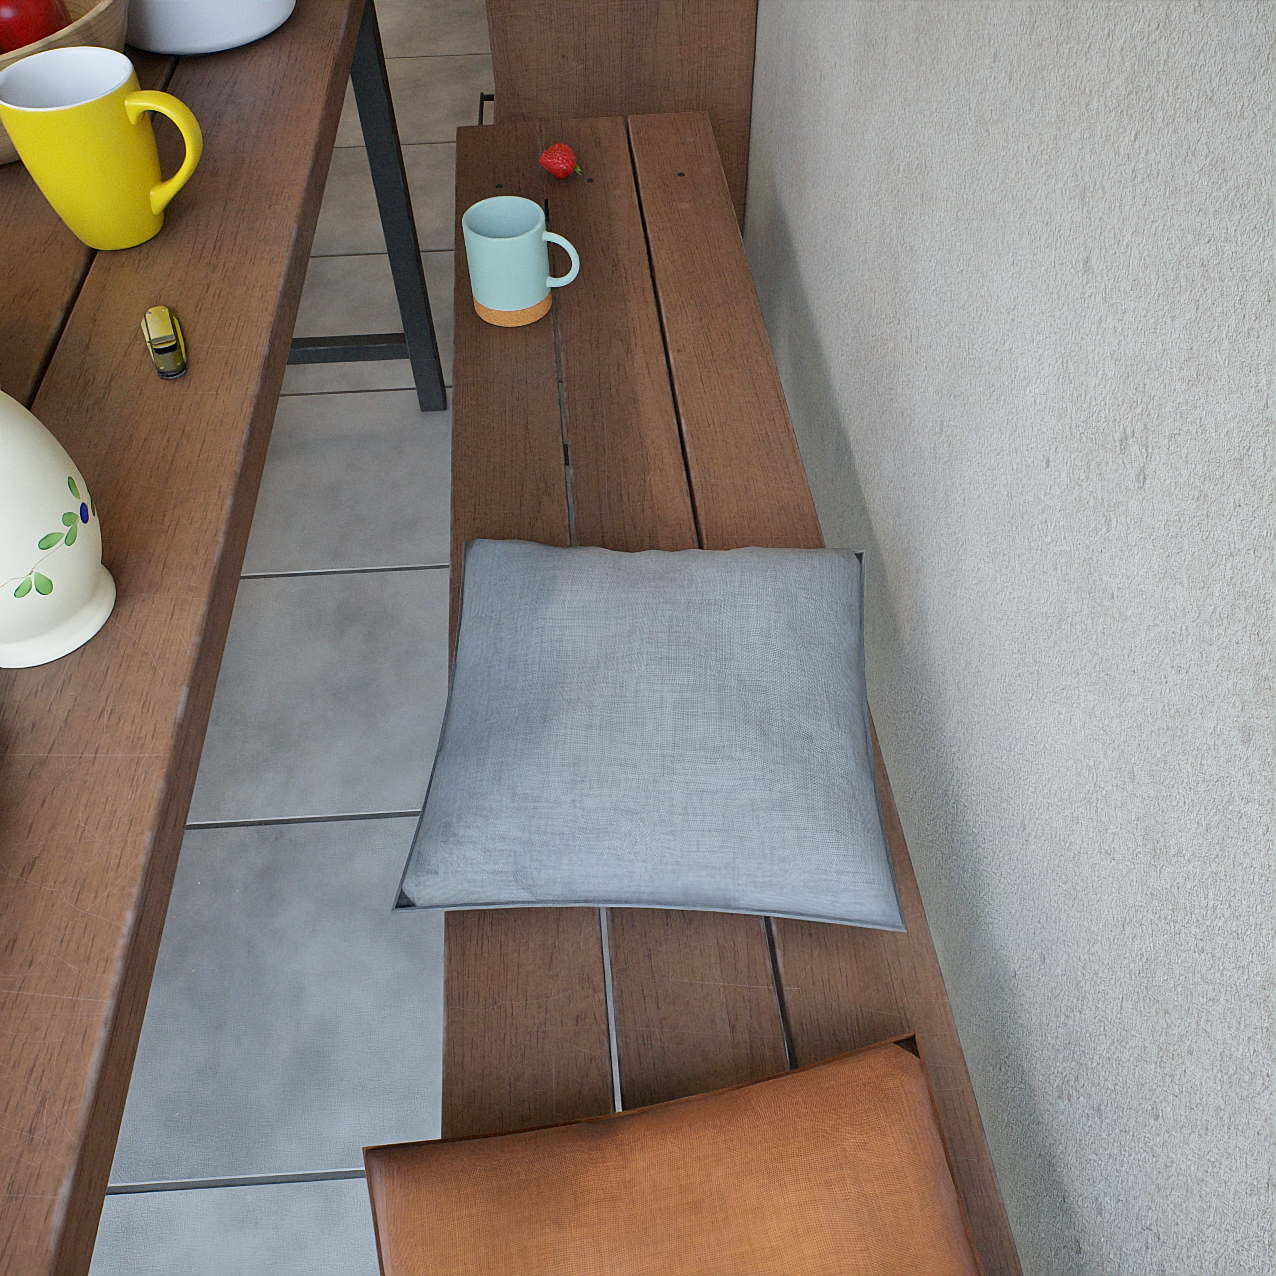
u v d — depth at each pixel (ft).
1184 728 1.789
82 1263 1.381
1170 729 1.834
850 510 4.124
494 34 5.596
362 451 5.842
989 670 2.699
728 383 3.823
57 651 1.856
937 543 3.065
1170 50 1.717
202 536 2.038
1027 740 2.475
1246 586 1.593
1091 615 2.111
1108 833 2.089
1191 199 1.681
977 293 2.636
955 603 2.935
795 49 4.681
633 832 2.463
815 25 4.262
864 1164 1.990
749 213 6.274
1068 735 2.249
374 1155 2.132
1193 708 1.757
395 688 4.886
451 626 3.176
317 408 6.062
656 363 3.897
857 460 3.966
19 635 1.793
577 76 5.776
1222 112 1.587
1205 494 1.688
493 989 2.517
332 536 5.463
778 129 5.194
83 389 2.305
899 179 3.238
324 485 5.687
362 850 4.397
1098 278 2.003
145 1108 3.802
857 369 3.890
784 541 3.360
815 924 2.601
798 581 2.853
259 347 2.383
